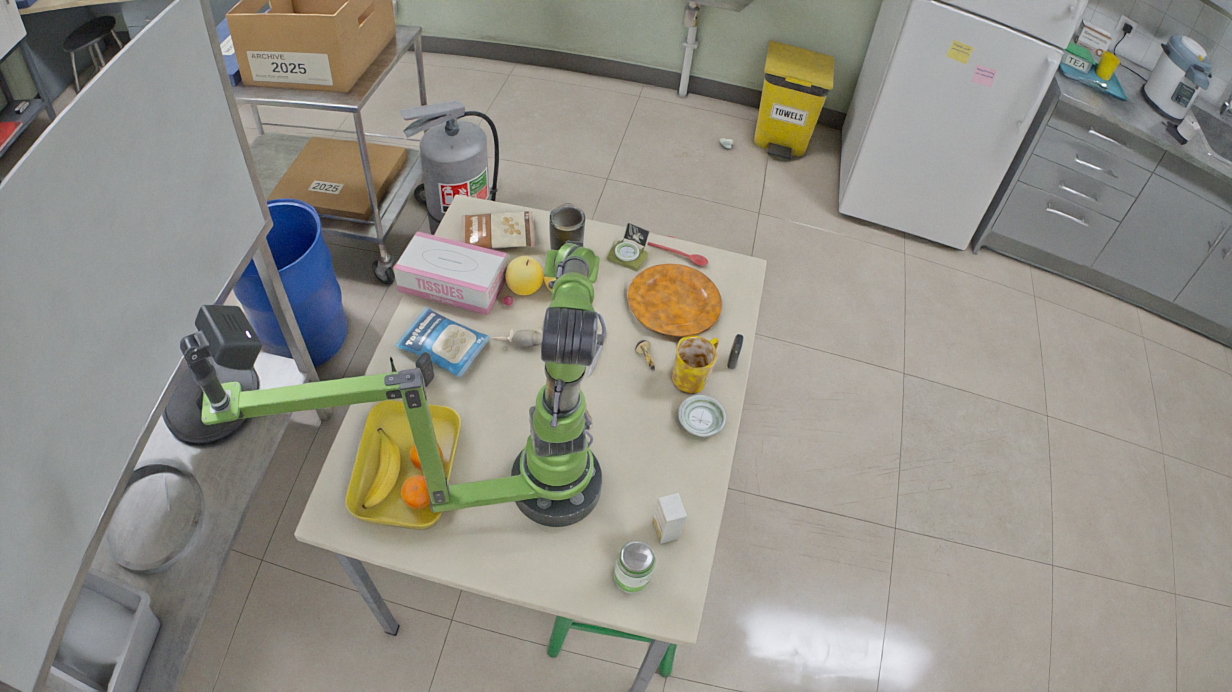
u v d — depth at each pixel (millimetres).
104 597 1821
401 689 2051
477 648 2124
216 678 2011
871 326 2758
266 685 2018
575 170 3053
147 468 2024
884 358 2691
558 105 3264
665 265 1824
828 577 2283
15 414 1022
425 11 3243
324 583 2180
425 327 1680
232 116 1422
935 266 2941
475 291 1683
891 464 2483
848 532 2358
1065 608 2259
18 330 988
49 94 3266
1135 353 2828
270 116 3188
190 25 1168
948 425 2573
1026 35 2059
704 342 1635
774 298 2786
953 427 2570
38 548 1135
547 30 3234
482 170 2305
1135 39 2364
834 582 2276
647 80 3362
